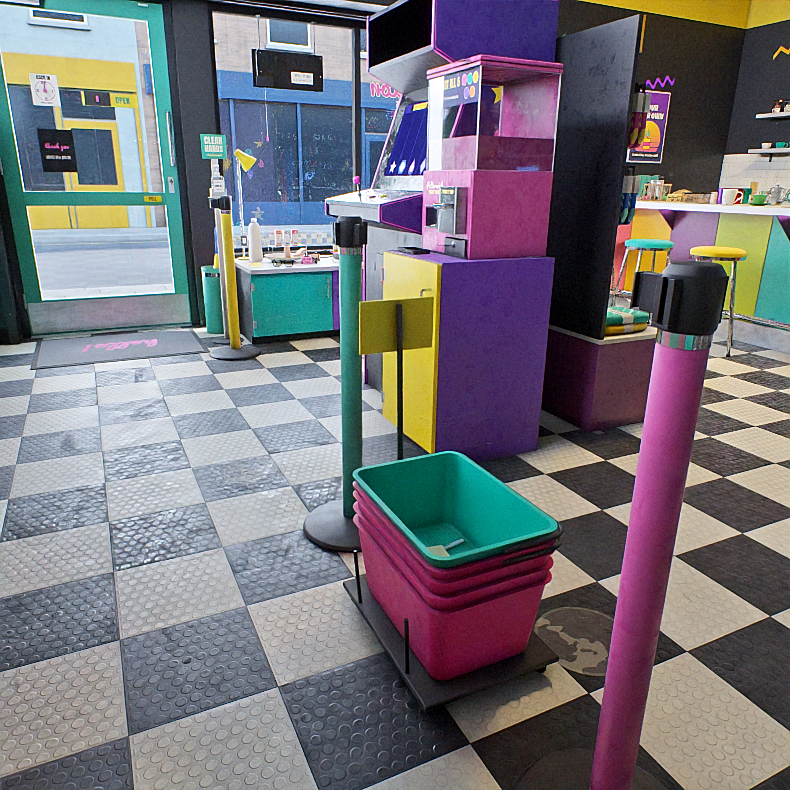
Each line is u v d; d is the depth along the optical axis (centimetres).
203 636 149.8
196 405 302.8
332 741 122.2
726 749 121.6
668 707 131.3
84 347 401.1
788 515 208.7
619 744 96.0
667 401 78.6
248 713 128.4
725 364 384.9
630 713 93.8
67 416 286.7
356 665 141.5
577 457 250.9
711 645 149.1
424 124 274.3
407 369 242.8
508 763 118.1
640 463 83.9
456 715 128.6
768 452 258.1
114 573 173.3
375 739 122.8
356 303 173.8
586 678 138.7
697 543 191.6
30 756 118.2
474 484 156.4
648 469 82.4
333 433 271.5
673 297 73.7
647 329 283.1
